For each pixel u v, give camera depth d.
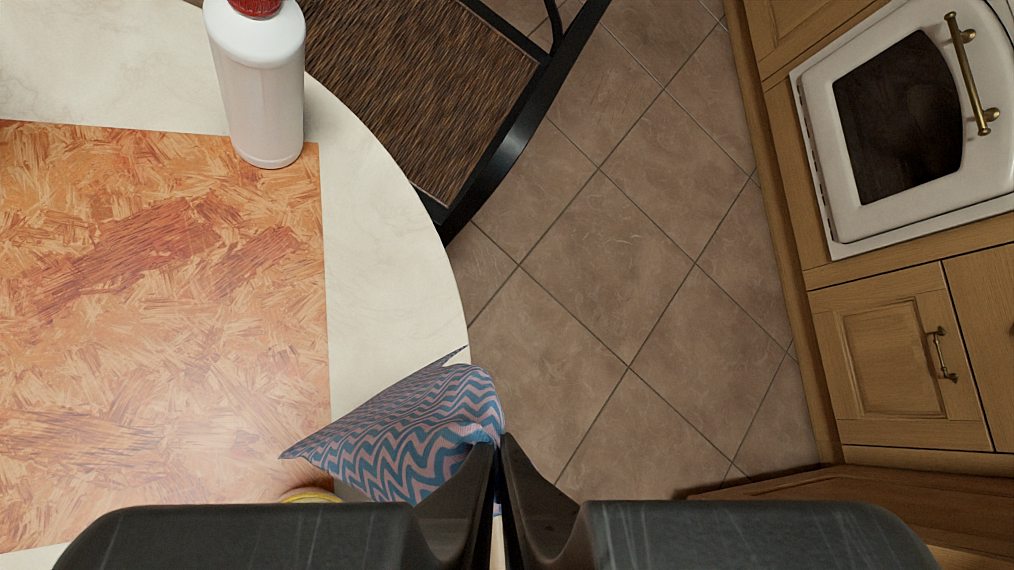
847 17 1.482
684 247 1.645
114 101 0.486
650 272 1.578
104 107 0.482
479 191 0.724
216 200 0.497
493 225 1.427
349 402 0.501
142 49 0.504
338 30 0.904
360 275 0.530
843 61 1.448
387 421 0.189
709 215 1.710
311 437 0.280
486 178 0.704
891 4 1.358
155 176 0.484
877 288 1.425
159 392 0.449
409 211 0.563
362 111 0.888
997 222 1.187
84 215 0.458
